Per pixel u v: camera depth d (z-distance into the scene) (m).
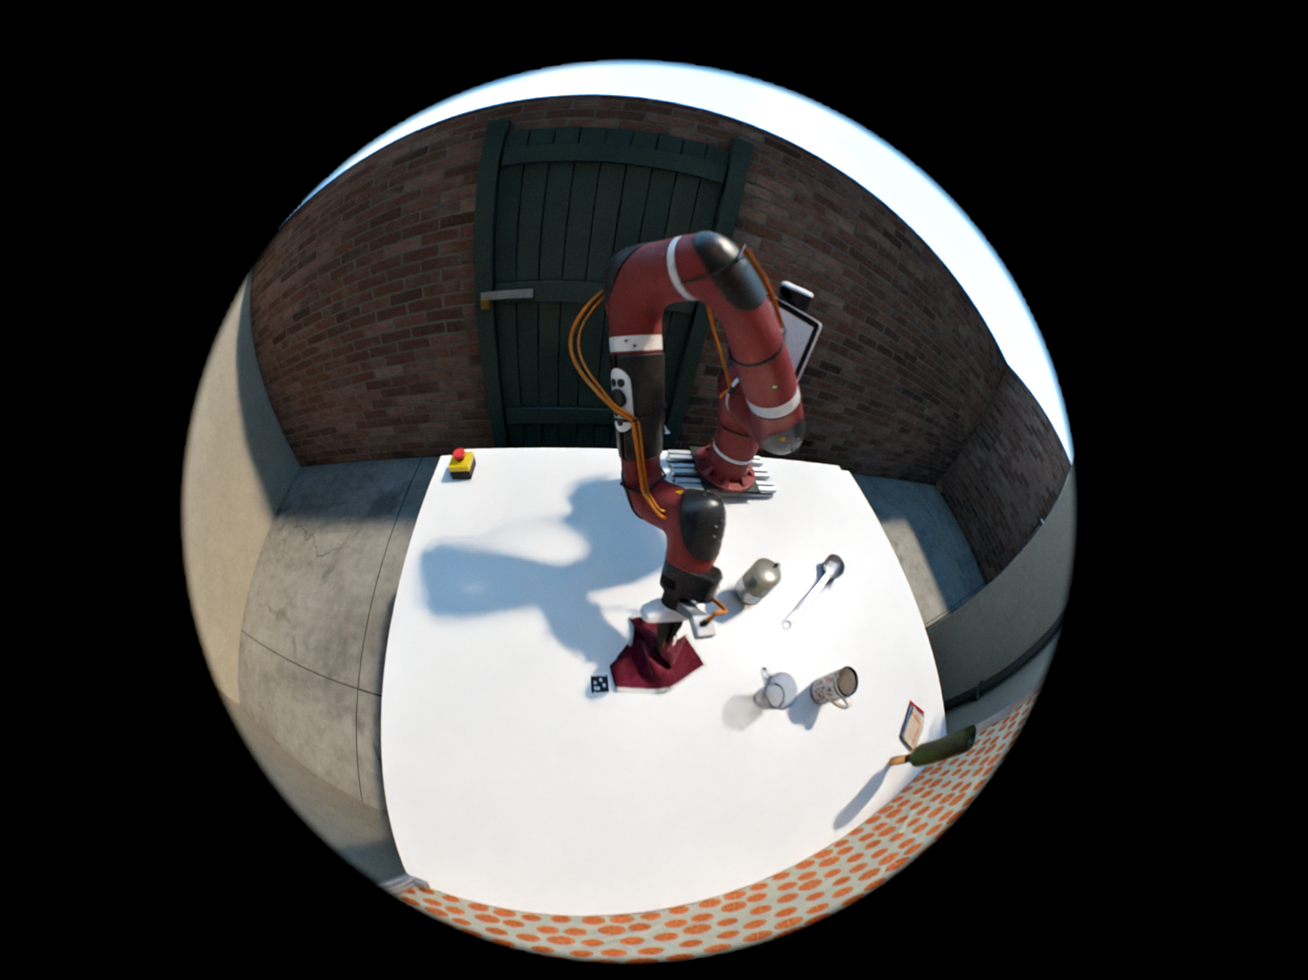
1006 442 1.537
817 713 0.571
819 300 1.310
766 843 0.353
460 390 1.608
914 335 1.364
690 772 0.485
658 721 0.555
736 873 0.300
